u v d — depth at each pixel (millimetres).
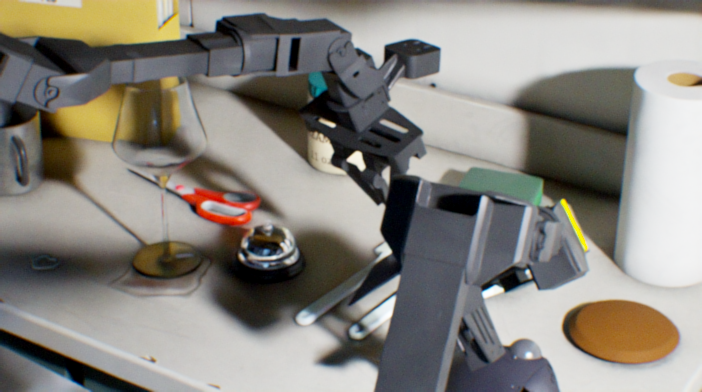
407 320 872
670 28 1623
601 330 1430
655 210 1503
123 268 1570
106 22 1776
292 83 1938
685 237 1511
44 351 1523
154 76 1197
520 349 1313
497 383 1297
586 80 1711
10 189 1717
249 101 1981
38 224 1659
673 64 1519
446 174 1781
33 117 1739
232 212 1675
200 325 1467
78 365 1564
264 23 1282
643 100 1467
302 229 1652
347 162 1410
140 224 1661
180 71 1210
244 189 1742
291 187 1747
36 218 1672
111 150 1838
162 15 1800
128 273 1560
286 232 1560
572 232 1165
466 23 1772
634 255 1544
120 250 1606
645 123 1473
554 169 1760
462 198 895
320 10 1890
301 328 1463
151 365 1403
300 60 1277
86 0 1769
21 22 1811
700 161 1468
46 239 1627
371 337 1449
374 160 1362
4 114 1751
